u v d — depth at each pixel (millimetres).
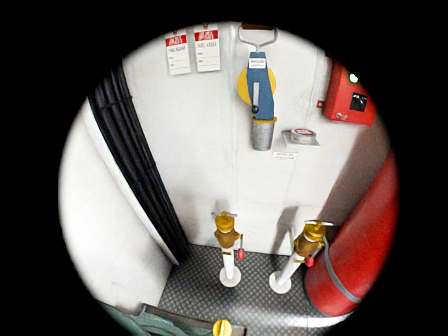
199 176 738
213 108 516
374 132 460
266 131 441
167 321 375
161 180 790
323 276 699
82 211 435
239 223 948
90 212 466
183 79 462
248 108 498
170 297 938
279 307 873
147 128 603
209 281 1016
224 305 901
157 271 906
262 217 873
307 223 525
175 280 1024
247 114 512
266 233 975
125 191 604
